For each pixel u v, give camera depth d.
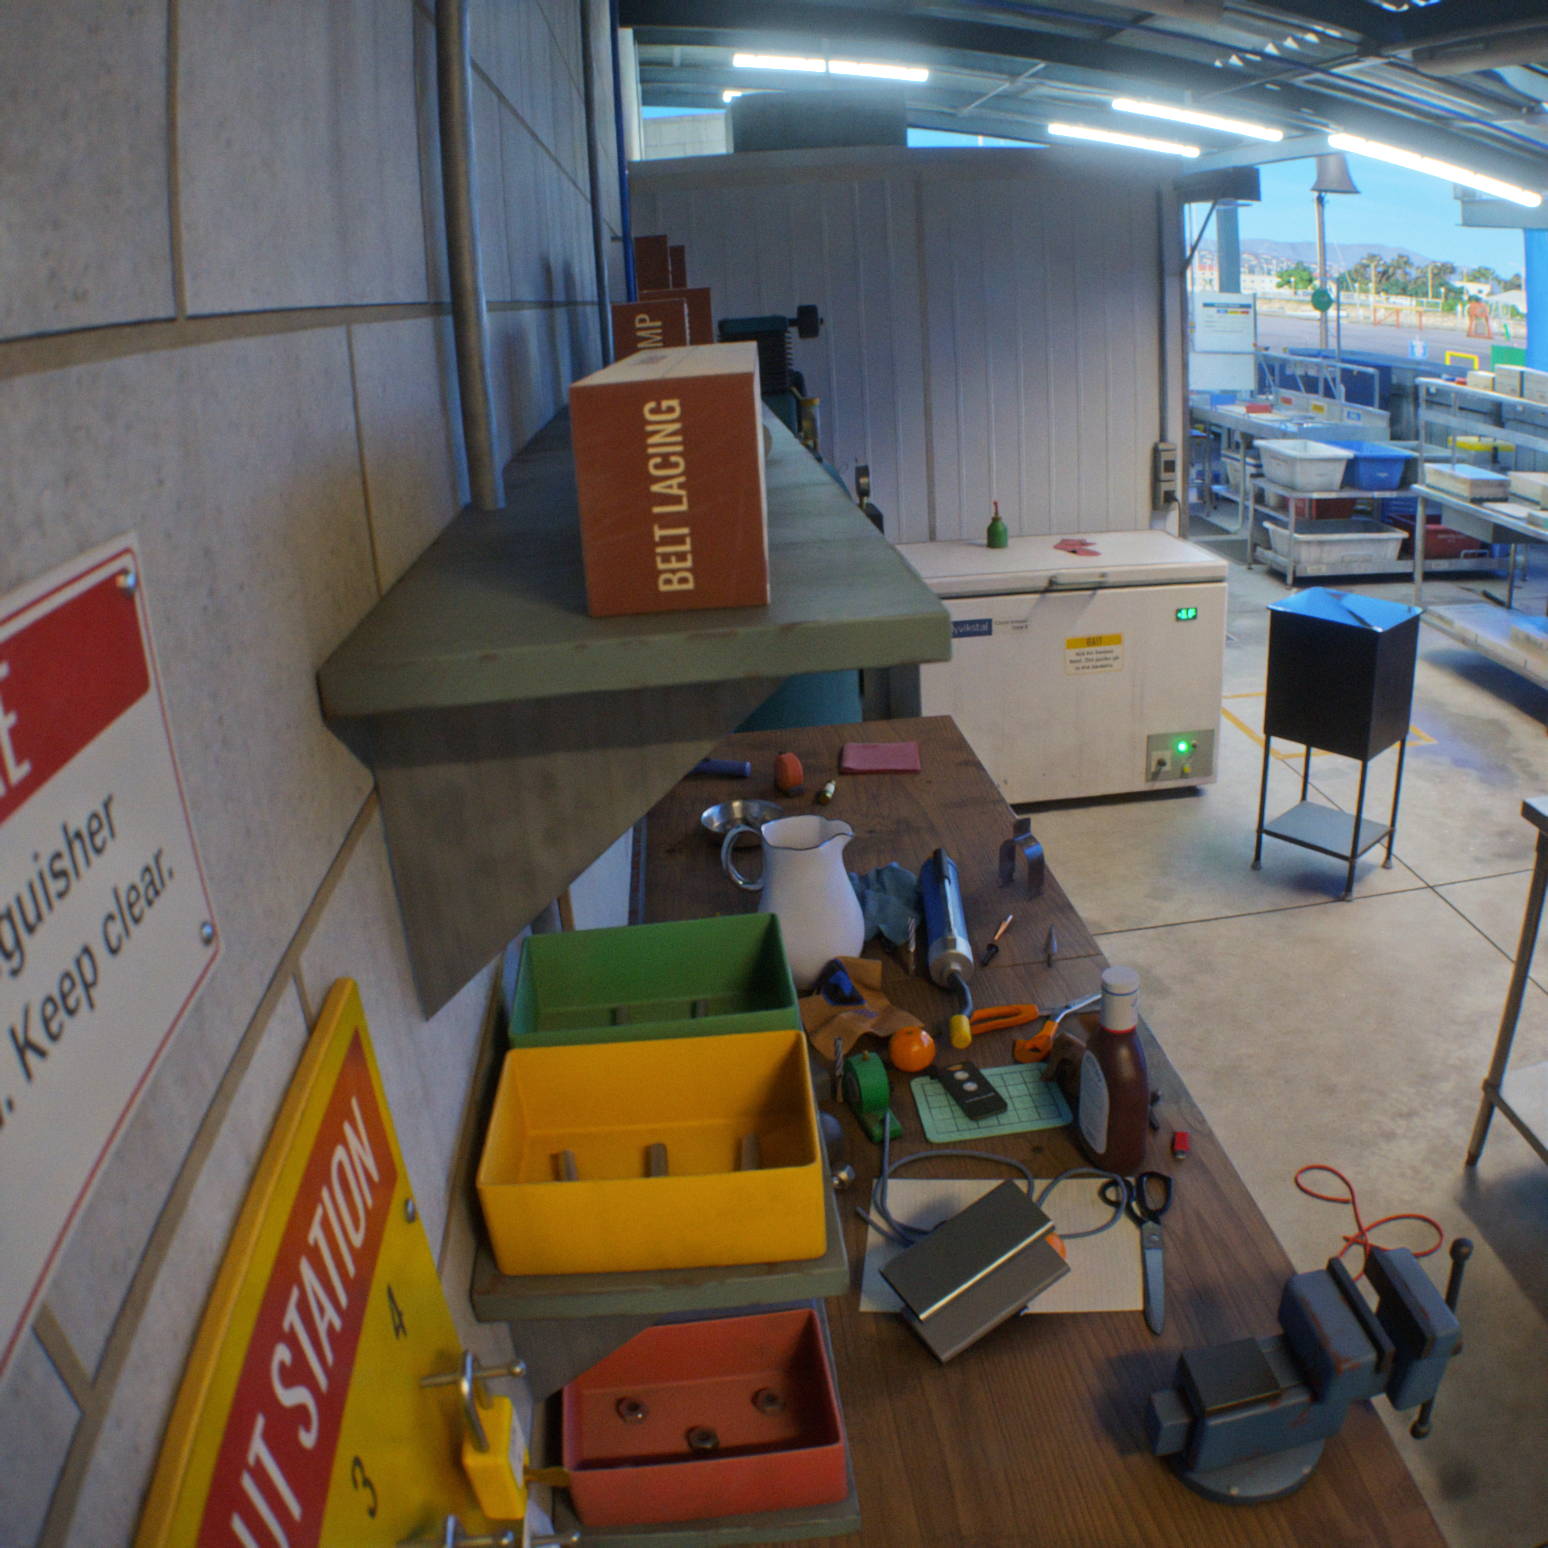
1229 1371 0.918
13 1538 0.157
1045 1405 1.043
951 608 4.116
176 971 0.289
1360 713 3.456
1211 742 4.381
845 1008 1.667
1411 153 4.931
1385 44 3.327
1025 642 4.183
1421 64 3.198
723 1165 0.655
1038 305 4.489
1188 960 3.426
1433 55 3.103
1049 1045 1.578
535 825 0.534
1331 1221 2.374
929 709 4.233
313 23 0.430
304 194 0.439
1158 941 3.539
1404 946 3.373
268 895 0.377
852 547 0.576
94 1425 0.203
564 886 0.545
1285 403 9.030
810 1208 0.573
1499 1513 1.574
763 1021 0.694
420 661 0.446
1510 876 3.693
